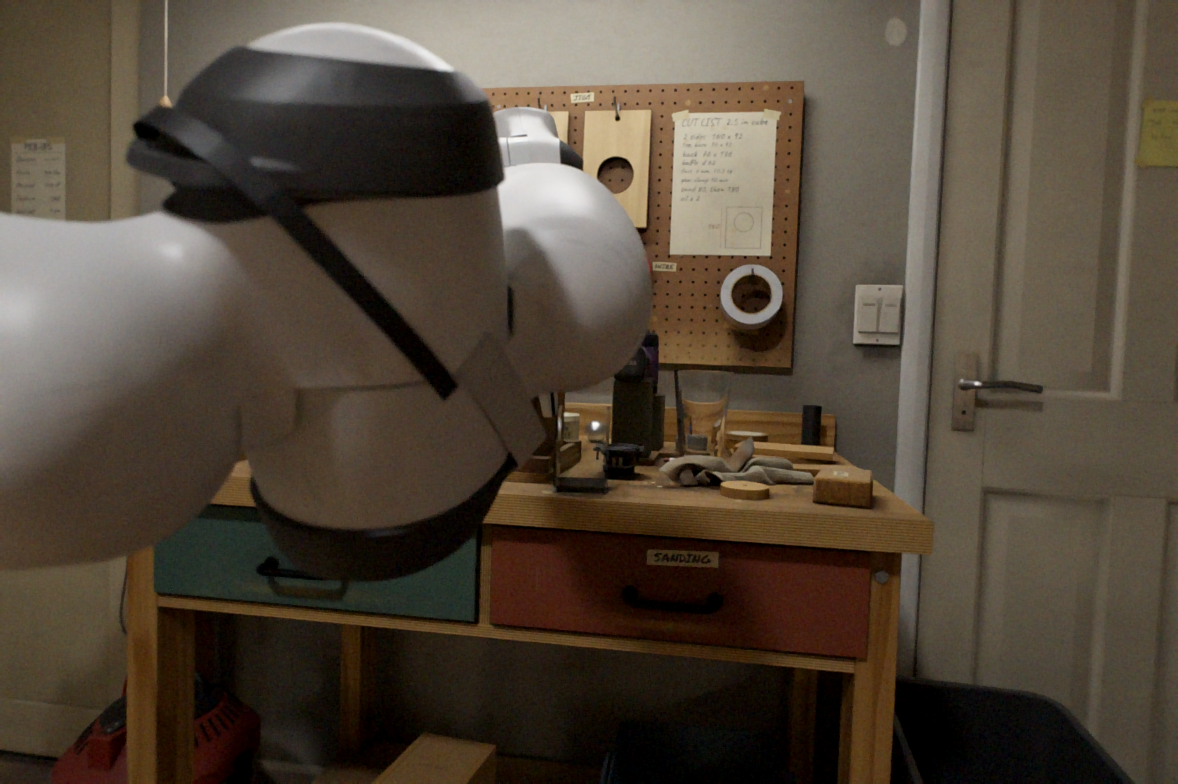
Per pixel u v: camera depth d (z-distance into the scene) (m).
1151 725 1.272
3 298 0.160
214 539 0.844
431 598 0.807
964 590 1.308
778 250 1.304
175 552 0.853
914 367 1.289
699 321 1.331
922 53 1.265
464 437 0.259
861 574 0.736
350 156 0.196
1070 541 1.282
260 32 1.465
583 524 0.749
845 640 0.741
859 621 0.738
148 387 0.174
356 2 1.432
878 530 0.705
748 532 0.724
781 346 1.311
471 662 1.454
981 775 1.138
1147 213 1.238
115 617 1.595
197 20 1.485
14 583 1.639
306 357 0.215
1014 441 1.285
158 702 0.879
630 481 0.872
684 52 1.340
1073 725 1.032
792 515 0.717
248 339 0.205
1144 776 1.277
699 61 1.337
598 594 0.778
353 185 0.198
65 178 1.576
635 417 1.020
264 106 0.189
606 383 1.388
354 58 0.202
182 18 1.490
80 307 0.166
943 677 1.320
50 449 0.159
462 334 0.239
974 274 1.283
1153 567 1.260
